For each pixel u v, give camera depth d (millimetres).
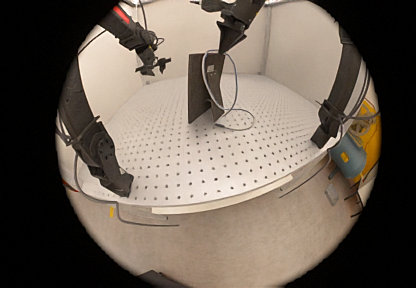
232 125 308
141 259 280
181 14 444
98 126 93
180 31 563
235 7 100
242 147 247
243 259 426
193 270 333
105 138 106
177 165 207
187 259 417
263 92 542
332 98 153
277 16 434
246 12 104
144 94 564
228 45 177
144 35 159
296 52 490
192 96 248
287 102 467
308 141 258
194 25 553
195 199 158
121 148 229
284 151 234
